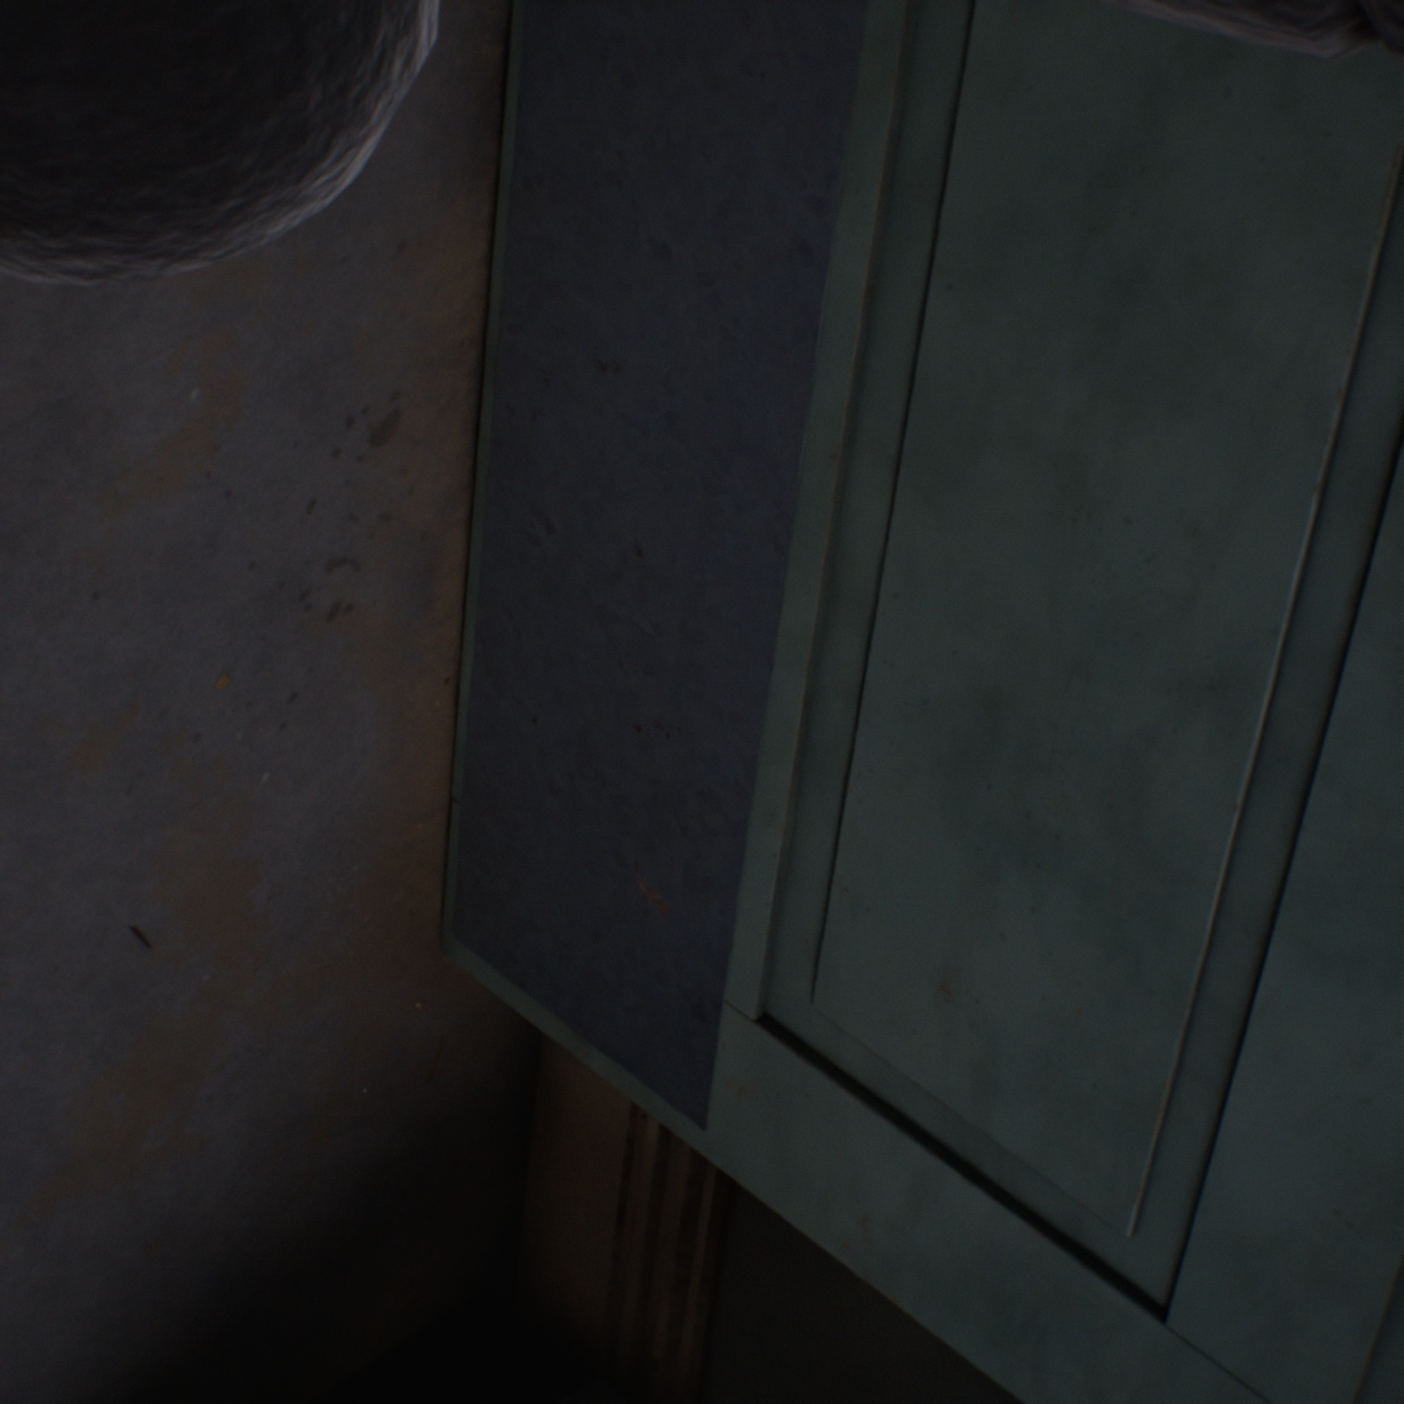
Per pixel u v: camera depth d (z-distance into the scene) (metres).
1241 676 1.428
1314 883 1.441
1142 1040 1.556
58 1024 1.737
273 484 1.649
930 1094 1.685
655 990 1.798
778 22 1.464
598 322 1.623
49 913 1.688
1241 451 1.380
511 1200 2.151
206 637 1.670
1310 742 1.422
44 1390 1.889
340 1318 2.075
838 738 1.631
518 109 1.604
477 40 1.594
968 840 1.586
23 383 1.495
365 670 1.774
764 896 1.705
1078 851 1.537
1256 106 1.307
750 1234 2.051
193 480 1.607
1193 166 1.341
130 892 1.726
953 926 1.617
